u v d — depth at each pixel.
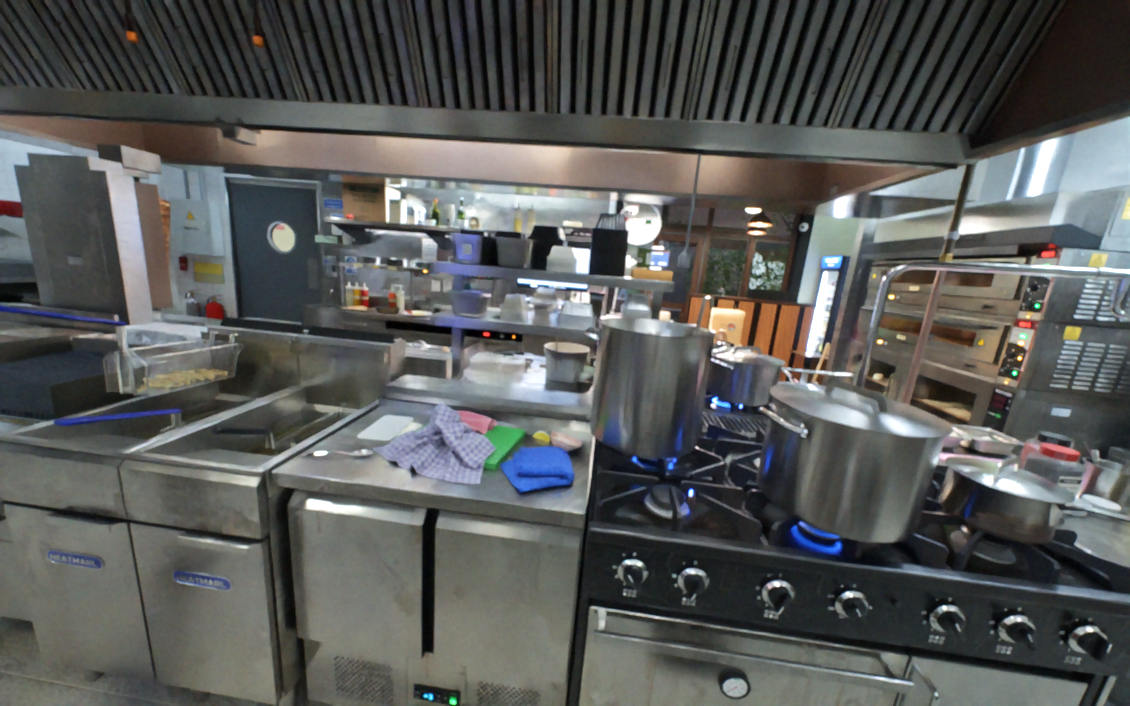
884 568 0.867
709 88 1.418
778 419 0.917
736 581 0.944
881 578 0.867
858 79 1.353
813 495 0.901
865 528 0.861
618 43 1.372
